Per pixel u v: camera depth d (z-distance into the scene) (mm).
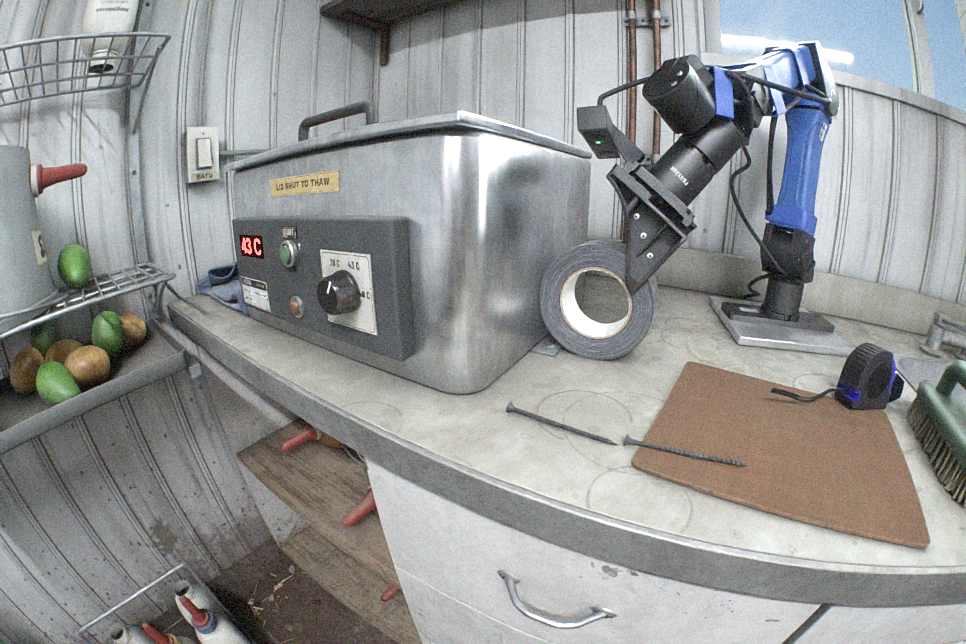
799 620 183
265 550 866
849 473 208
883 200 493
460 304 319
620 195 350
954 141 352
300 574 904
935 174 405
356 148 319
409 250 321
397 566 436
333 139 322
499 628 371
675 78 287
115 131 415
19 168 184
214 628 469
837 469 215
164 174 541
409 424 305
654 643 261
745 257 664
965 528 111
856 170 508
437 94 890
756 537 180
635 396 351
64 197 352
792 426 278
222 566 723
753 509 202
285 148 363
